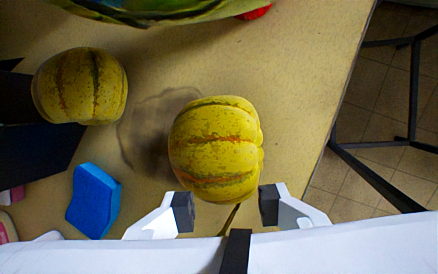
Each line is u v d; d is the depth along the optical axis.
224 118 0.158
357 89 0.976
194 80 0.237
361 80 0.963
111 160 0.285
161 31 0.234
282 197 0.107
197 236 0.277
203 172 0.156
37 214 0.353
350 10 0.188
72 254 0.069
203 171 0.155
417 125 0.940
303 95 0.215
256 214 0.252
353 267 0.057
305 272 0.058
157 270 0.063
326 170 1.087
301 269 0.059
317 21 0.197
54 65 0.180
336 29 0.194
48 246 0.074
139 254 0.069
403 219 0.071
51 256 0.069
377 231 0.067
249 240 0.070
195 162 0.156
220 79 0.231
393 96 0.941
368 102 0.975
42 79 0.177
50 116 0.188
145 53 0.244
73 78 0.179
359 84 0.969
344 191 1.085
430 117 0.920
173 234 0.111
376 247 0.061
